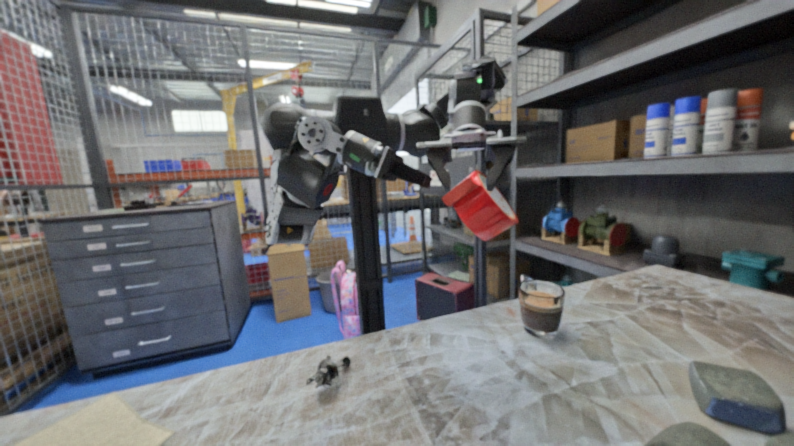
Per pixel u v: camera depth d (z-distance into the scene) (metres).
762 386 0.306
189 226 1.518
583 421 0.325
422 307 1.878
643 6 1.315
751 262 0.850
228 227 1.847
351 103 0.565
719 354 0.422
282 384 0.413
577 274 1.848
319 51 5.186
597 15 1.377
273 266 1.947
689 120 0.912
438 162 0.425
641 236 1.460
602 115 1.591
